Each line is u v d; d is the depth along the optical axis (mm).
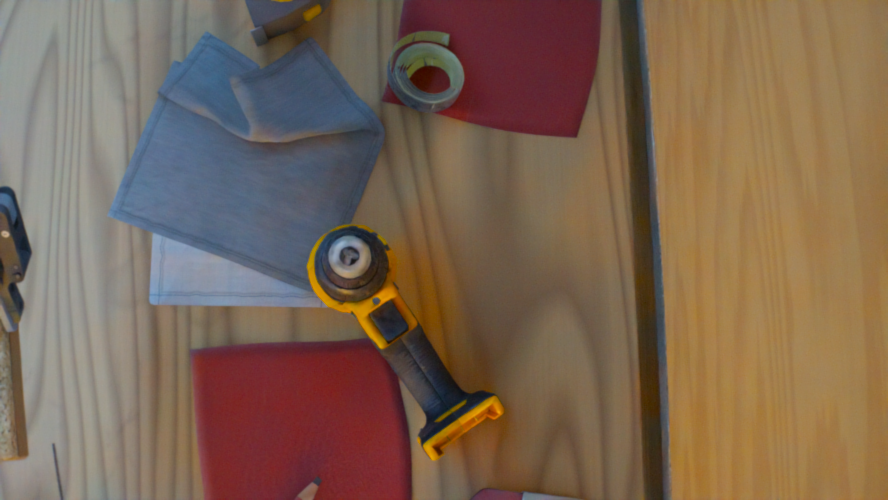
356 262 816
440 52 1001
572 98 1008
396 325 876
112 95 1016
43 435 957
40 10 1034
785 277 602
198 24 1028
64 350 971
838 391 514
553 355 966
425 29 1022
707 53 776
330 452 952
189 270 982
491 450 952
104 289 981
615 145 1001
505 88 1011
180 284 980
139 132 1009
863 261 479
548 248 984
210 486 947
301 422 957
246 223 989
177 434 957
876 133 458
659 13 951
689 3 828
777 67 604
